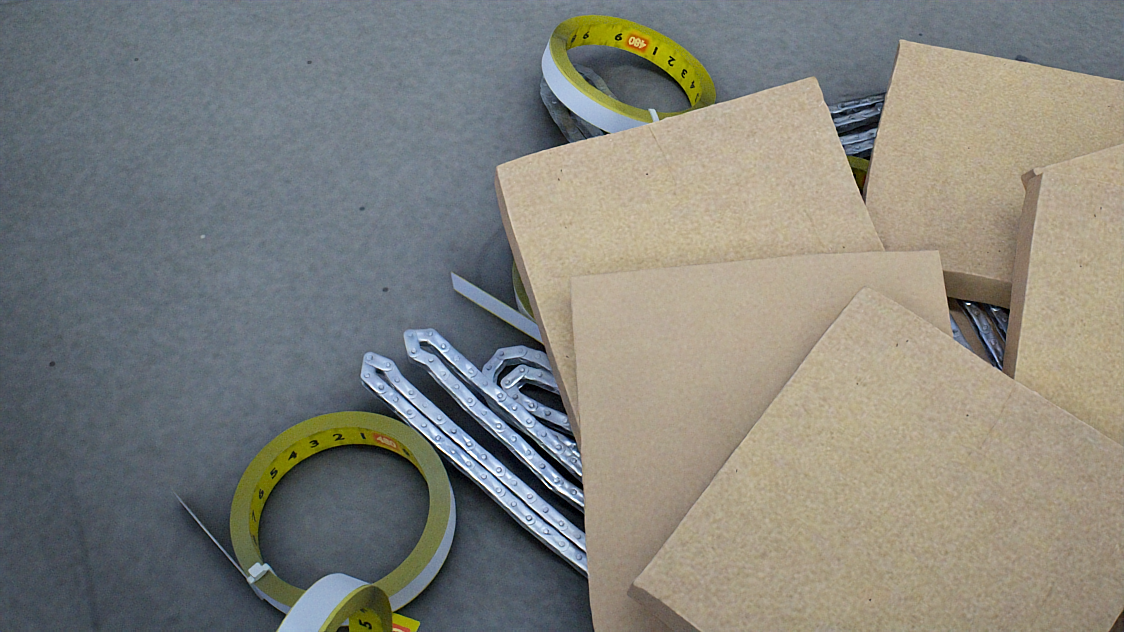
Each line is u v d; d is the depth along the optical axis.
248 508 0.456
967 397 0.440
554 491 0.472
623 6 0.698
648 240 0.508
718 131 0.535
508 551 0.463
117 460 0.482
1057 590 0.395
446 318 0.542
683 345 0.469
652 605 0.398
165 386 0.510
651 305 0.477
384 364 0.497
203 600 0.440
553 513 0.462
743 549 0.404
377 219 0.583
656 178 0.523
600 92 0.589
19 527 0.455
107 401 0.503
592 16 0.644
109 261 0.558
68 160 0.604
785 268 0.487
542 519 0.464
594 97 0.583
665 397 0.458
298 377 0.517
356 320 0.540
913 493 0.417
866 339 0.454
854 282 0.485
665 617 0.398
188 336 0.530
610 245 0.506
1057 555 0.403
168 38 0.673
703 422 0.454
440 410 0.486
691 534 0.407
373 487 0.480
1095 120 0.585
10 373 0.509
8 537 0.452
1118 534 0.408
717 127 0.536
